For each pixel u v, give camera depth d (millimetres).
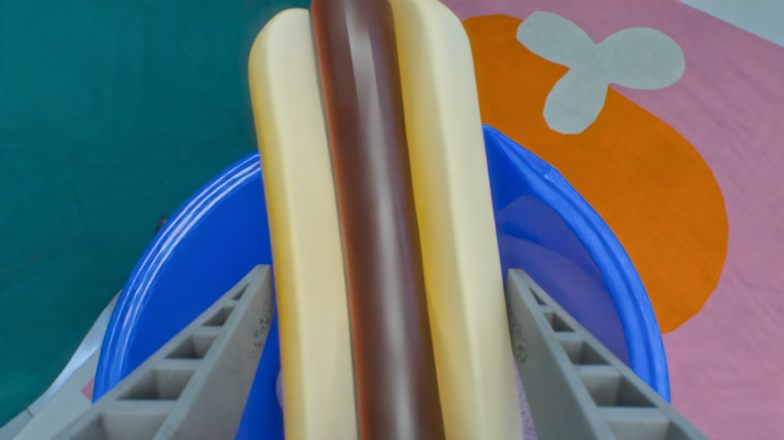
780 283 515
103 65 411
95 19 384
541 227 311
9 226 428
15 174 412
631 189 566
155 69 443
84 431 88
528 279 148
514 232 344
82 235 498
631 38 638
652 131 589
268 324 153
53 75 389
